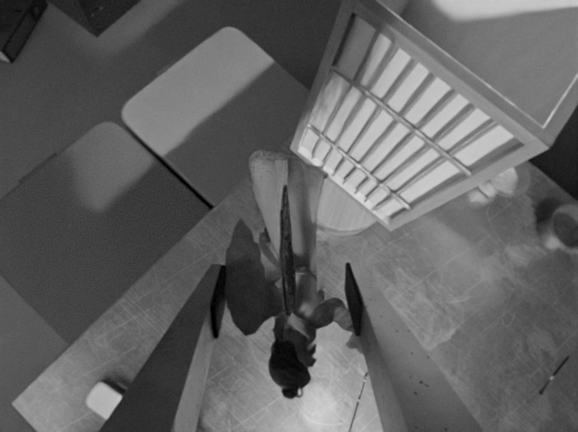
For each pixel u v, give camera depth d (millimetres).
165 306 524
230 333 526
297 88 969
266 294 181
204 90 933
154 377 116
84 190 829
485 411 543
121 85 1579
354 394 526
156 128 890
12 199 804
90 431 473
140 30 1660
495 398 549
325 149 397
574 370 576
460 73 217
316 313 171
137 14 1680
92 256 794
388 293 570
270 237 212
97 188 834
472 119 242
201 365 135
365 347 148
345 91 304
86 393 483
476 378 554
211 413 496
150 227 826
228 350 519
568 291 610
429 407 104
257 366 519
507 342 574
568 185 1737
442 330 566
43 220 801
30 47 1571
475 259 604
